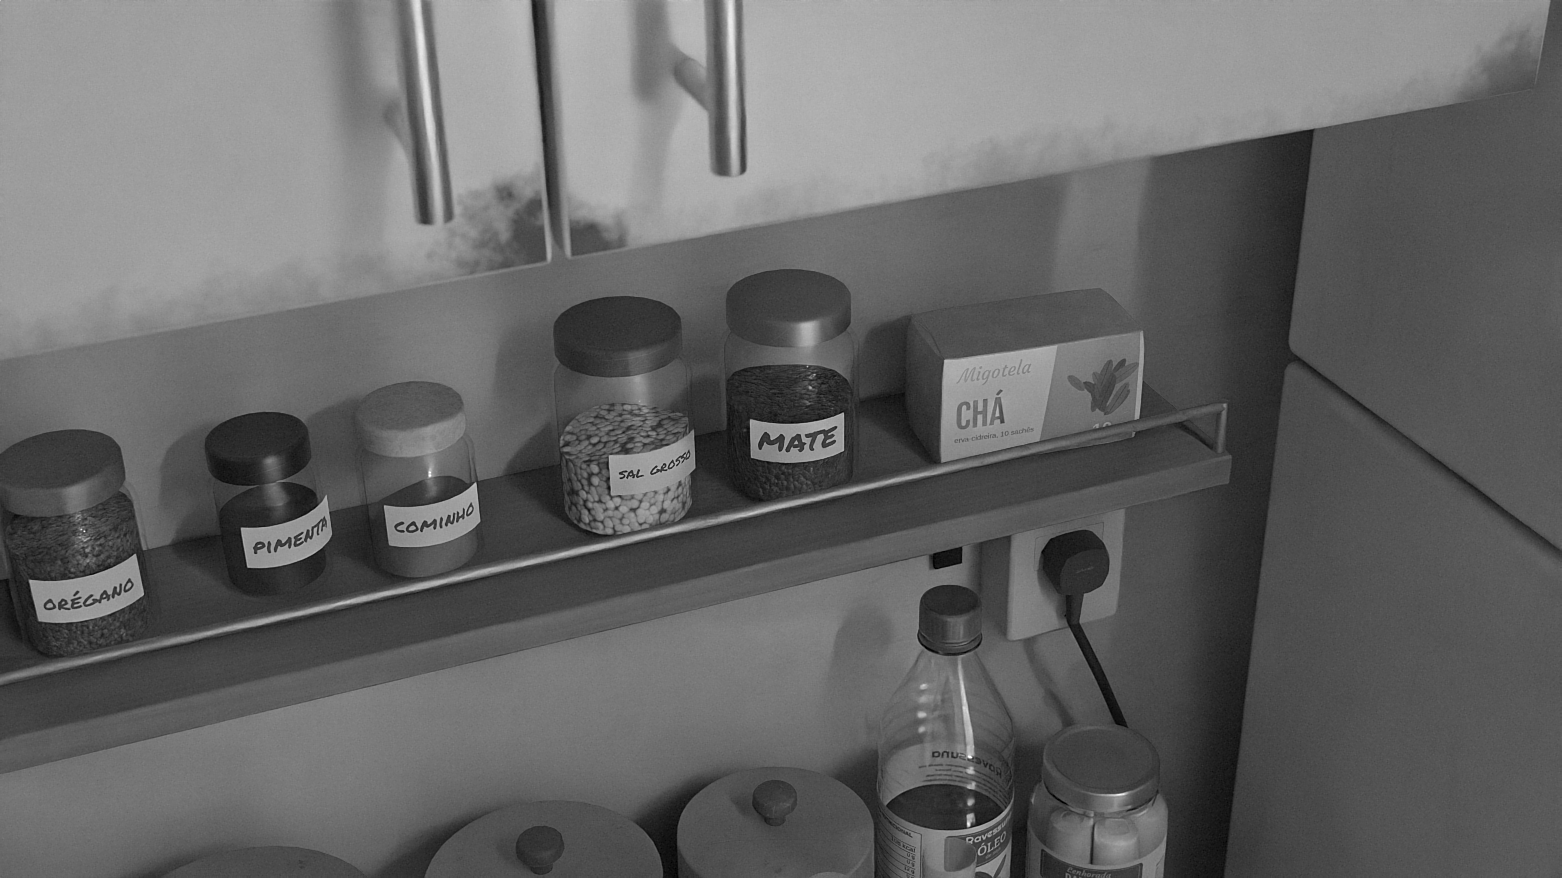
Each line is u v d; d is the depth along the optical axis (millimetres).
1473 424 994
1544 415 945
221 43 602
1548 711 985
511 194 658
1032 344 1046
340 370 1008
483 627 946
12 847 1063
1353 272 1062
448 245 659
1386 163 1018
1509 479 977
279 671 918
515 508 1037
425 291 1006
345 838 1140
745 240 1061
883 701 1246
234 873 1045
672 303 1062
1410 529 1059
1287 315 1227
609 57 650
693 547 1003
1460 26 774
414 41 578
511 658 1127
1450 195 977
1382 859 1146
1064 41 711
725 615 1170
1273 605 1200
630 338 967
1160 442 1086
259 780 1101
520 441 1066
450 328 1020
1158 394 1132
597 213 674
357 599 917
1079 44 714
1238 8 732
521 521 1026
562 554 948
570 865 1072
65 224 609
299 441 940
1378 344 1054
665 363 969
